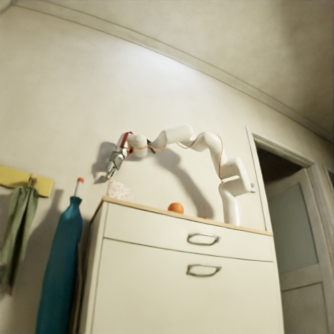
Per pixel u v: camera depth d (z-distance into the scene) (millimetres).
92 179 1188
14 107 1181
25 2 1652
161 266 818
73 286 811
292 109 2613
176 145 1562
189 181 1456
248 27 1874
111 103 1504
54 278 767
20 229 880
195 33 1965
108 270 735
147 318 704
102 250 760
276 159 3009
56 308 715
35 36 1527
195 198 1411
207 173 1557
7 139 1079
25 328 736
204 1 1717
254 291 922
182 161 1514
